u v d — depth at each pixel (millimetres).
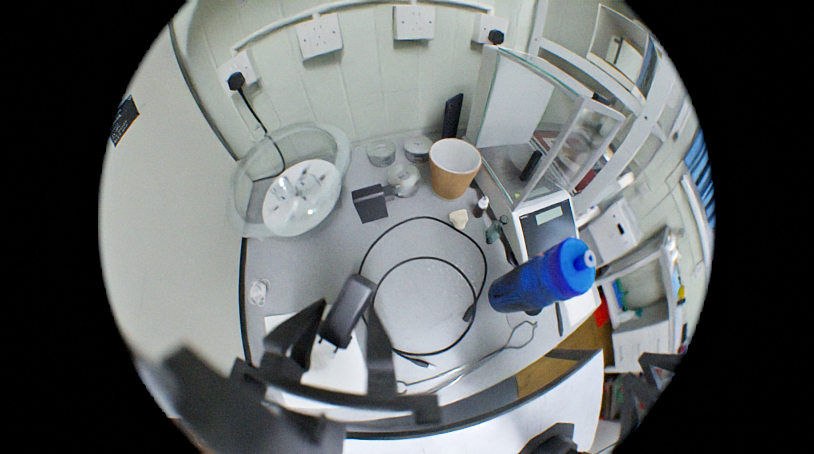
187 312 129
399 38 276
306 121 415
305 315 132
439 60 364
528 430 173
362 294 156
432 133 543
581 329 831
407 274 344
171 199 140
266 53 220
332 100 393
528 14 221
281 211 343
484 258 348
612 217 748
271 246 373
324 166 399
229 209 315
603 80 165
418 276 342
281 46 224
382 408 75
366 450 182
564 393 205
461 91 458
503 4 210
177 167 151
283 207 348
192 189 197
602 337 742
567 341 814
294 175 391
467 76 416
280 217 336
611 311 713
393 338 288
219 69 166
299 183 378
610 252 784
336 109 418
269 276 338
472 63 380
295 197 359
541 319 282
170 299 101
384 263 355
